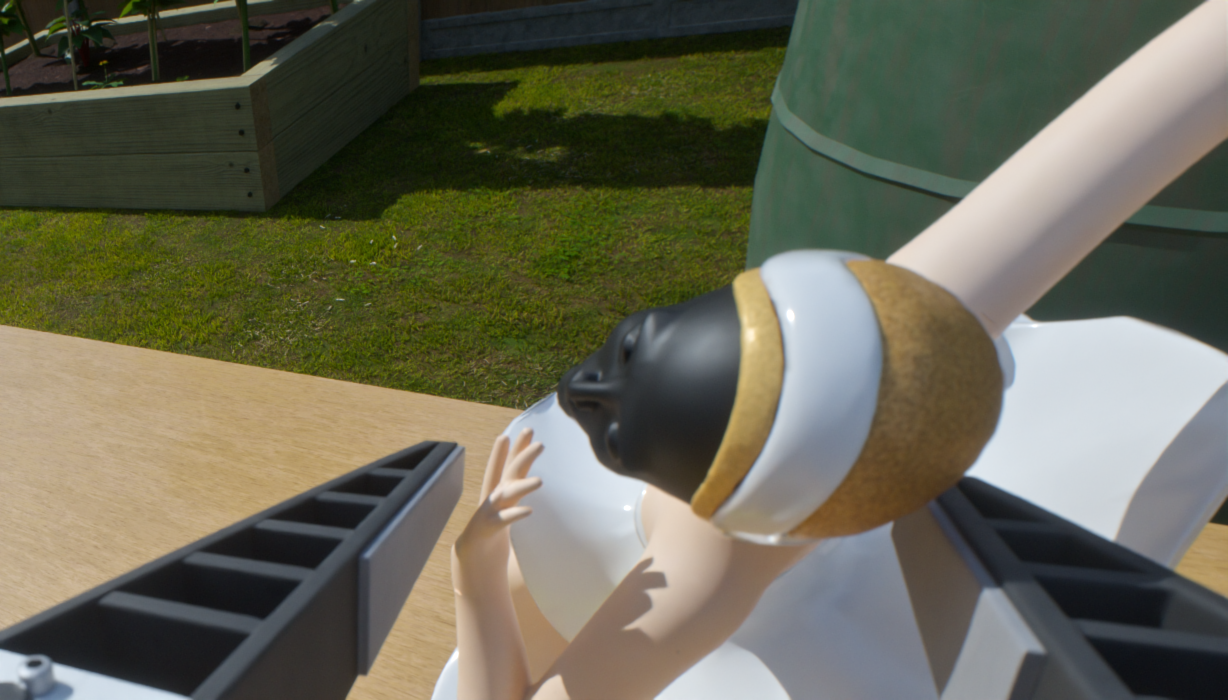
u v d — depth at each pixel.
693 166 2.351
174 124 2.915
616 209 2.287
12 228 3.460
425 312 2.137
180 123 2.897
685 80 2.811
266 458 0.587
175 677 0.074
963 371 0.067
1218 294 0.456
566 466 0.152
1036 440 0.110
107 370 0.741
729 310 0.075
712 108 2.594
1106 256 0.480
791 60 0.656
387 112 3.338
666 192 2.286
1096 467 0.101
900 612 0.119
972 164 0.514
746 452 0.072
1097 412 0.105
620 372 0.085
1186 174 0.443
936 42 0.513
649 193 2.303
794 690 0.123
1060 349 0.111
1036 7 0.463
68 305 2.744
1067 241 0.086
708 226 2.103
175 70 3.269
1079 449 0.104
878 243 0.582
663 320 0.080
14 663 0.065
